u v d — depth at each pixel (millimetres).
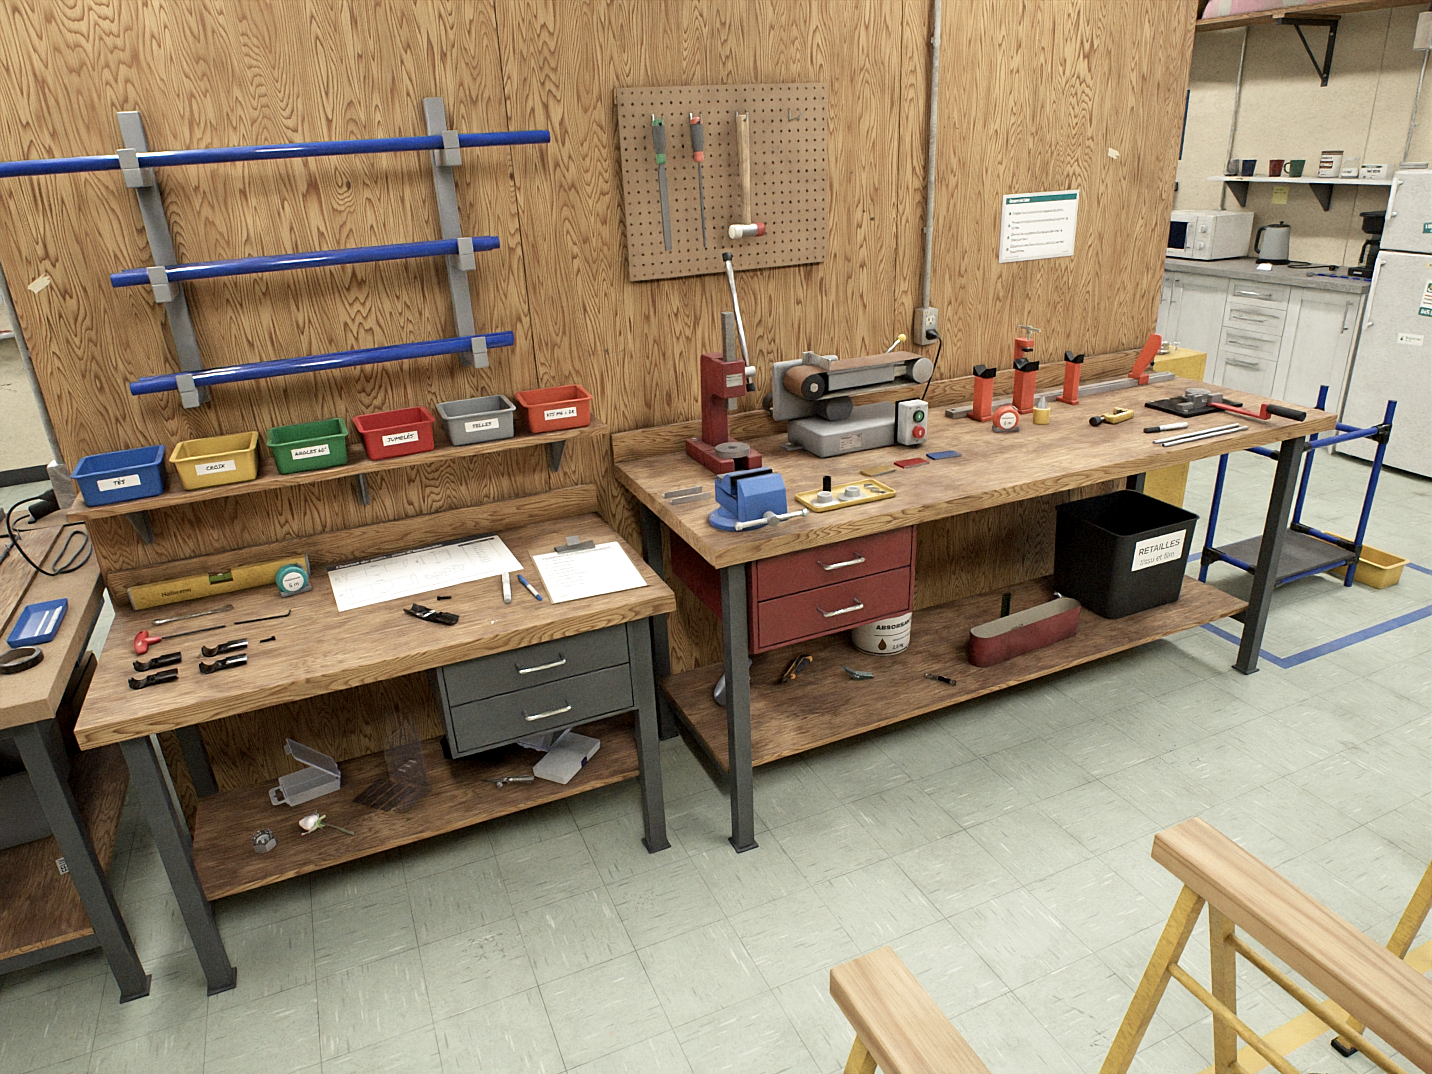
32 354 1958
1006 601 2895
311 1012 1982
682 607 2844
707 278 2505
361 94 2034
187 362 2048
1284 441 2738
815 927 2140
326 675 1837
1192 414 2697
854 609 2174
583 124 2241
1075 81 2742
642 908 2221
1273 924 1179
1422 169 4314
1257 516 4220
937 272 2785
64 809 1830
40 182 1860
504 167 2205
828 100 2463
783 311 2629
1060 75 2715
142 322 2020
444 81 2090
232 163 1983
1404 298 4400
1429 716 2749
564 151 2246
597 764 2393
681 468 2488
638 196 2330
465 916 2222
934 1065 1025
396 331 2239
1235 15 5049
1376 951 1127
